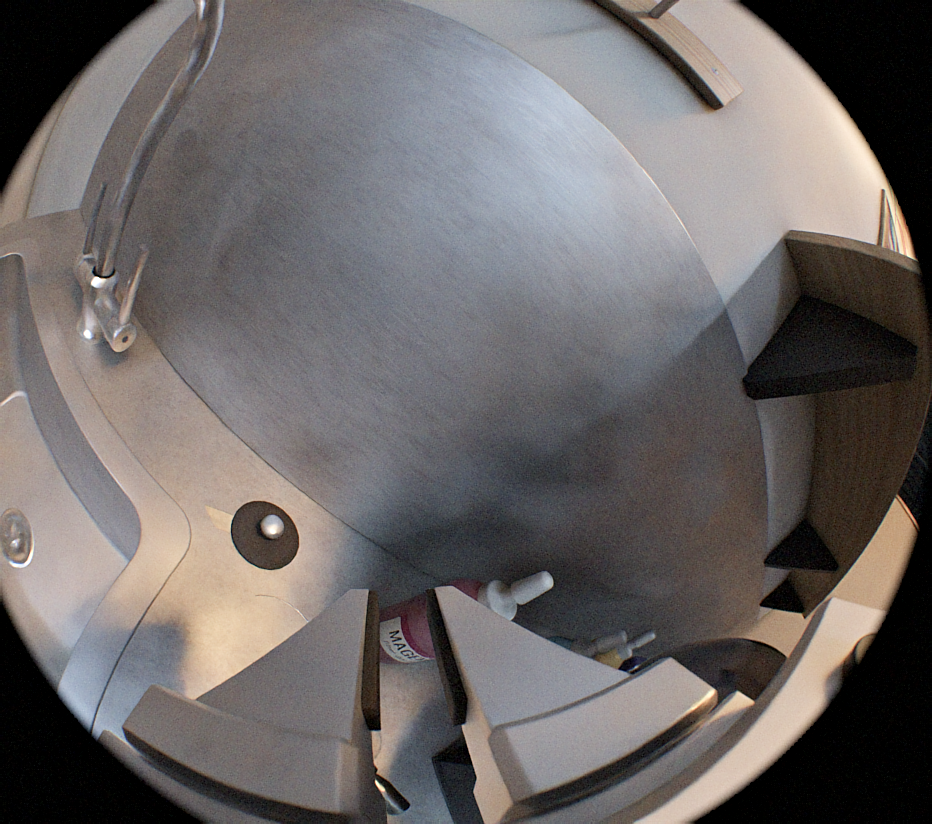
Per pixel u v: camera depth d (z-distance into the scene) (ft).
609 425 0.708
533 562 0.953
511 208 0.526
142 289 0.624
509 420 0.722
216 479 0.671
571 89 0.393
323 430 0.776
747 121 0.278
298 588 0.645
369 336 0.660
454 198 0.526
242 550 0.588
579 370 0.656
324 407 0.746
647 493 0.797
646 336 0.606
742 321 0.564
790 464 0.746
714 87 0.238
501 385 0.686
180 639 0.311
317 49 0.340
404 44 0.349
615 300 0.582
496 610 0.510
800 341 0.440
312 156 0.488
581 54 0.333
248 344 0.687
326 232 0.566
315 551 0.773
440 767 0.383
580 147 0.448
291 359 0.697
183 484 0.575
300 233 0.567
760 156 0.325
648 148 0.430
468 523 0.879
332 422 0.763
